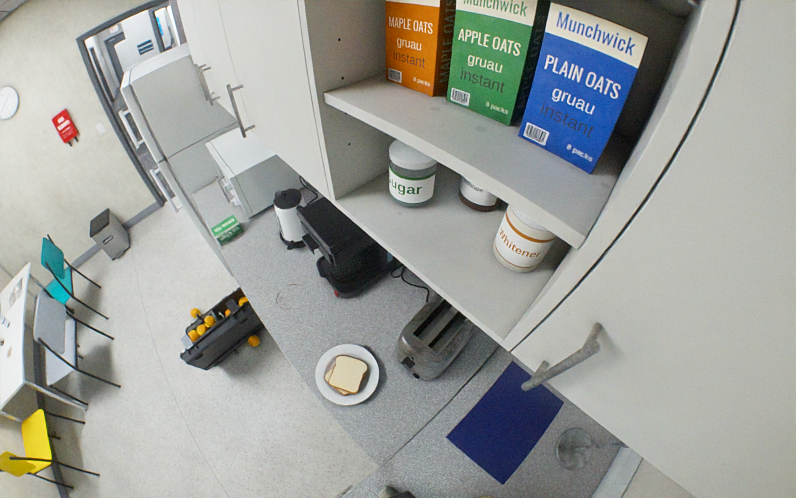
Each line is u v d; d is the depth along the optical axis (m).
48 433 0.879
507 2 0.240
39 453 0.557
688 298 0.152
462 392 0.843
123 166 2.136
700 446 0.164
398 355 0.873
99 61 5.085
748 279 0.104
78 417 1.150
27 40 0.694
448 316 0.822
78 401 1.163
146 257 2.248
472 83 0.339
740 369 0.117
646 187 0.151
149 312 1.882
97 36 5.219
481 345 0.948
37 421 0.704
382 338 0.969
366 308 1.044
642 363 0.212
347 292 1.037
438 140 0.313
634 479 0.465
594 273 0.219
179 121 1.210
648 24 0.235
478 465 0.685
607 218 0.186
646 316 0.191
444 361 0.746
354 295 1.064
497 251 0.475
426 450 0.724
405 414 0.800
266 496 1.156
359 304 1.054
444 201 0.578
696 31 0.076
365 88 0.415
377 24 0.391
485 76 0.321
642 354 0.208
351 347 0.928
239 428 1.418
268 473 1.255
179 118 1.201
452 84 0.361
